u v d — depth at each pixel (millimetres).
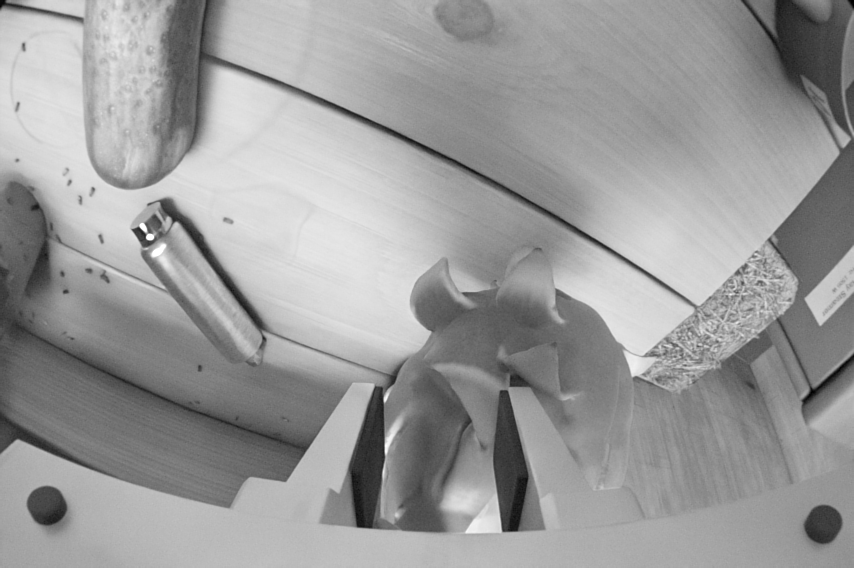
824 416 539
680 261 254
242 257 252
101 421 309
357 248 249
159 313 286
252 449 379
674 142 200
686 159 206
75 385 311
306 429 385
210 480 337
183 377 338
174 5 121
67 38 147
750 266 539
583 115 195
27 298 276
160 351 315
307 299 275
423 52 176
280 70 179
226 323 253
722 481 775
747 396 1150
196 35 144
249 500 57
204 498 324
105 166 150
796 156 195
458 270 260
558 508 57
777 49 154
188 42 140
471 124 200
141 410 339
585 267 258
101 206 222
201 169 211
